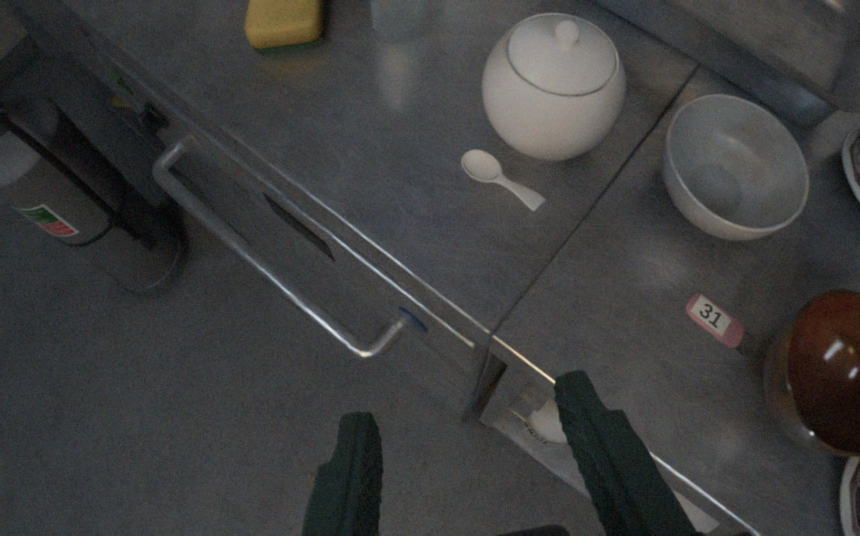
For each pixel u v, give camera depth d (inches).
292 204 19.32
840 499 12.68
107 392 48.78
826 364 14.16
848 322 13.56
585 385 7.48
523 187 15.65
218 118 17.72
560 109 13.81
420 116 17.57
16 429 47.18
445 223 16.25
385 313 23.47
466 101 17.76
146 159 57.84
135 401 48.52
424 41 18.71
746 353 14.79
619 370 14.71
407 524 44.97
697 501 14.29
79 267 53.38
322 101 17.84
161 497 45.44
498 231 16.15
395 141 17.24
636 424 14.19
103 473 46.02
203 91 18.15
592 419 6.66
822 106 15.78
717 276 15.61
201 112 17.89
